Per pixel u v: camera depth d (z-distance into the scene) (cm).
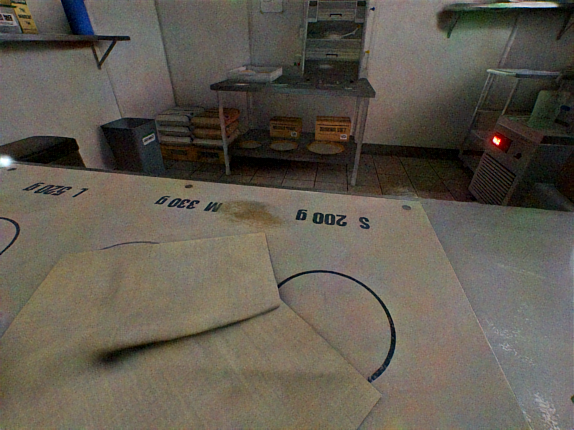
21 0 142.0
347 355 20.0
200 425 16.0
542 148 153.5
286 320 22.1
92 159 213.5
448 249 32.2
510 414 16.9
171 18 270.5
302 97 290.2
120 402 17.0
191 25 270.9
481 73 252.1
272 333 21.1
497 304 25.5
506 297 26.2
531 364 20.8
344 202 38.9
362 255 29.3
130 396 17.3
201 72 293.7
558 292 26.9
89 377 18.2
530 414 18.0
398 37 247.9
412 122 285.2
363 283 25.9
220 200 38.8
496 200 184.7
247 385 17.9
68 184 42.3
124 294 24.1
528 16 225.5
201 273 26.4
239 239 31.0
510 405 17.4
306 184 242.6
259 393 17.5
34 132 169.8
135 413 16.5
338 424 16.2
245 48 273.9
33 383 16.6
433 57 251.7
